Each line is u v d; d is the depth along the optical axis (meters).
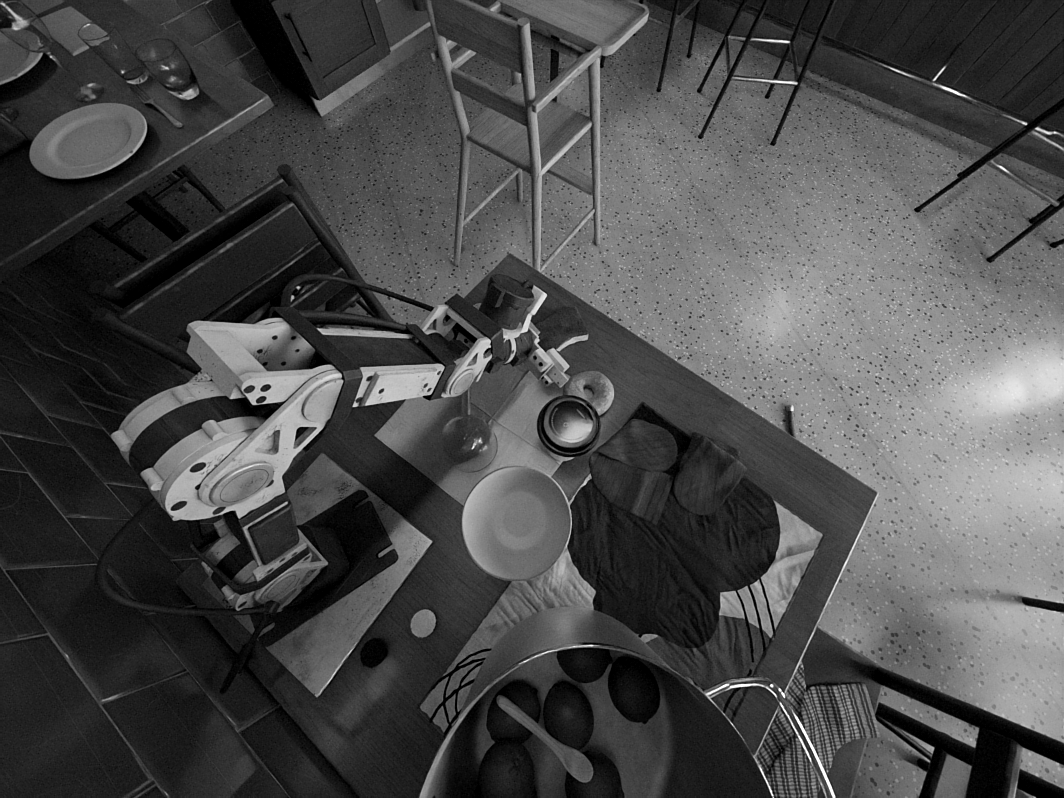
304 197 0.771
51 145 0.869
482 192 1.846
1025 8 1.608
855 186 1.870
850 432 1.434
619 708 0.473
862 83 2.084
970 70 1.817
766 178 1.886
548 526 0.585
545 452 0.641
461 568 0.579
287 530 0.372
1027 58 1.695
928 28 1.802
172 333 0.692
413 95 2.092
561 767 0.488
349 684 0.527
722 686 0.347
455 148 1.950
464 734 0.480
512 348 0.555
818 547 0.590
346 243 1.735
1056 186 1.876
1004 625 1.214
